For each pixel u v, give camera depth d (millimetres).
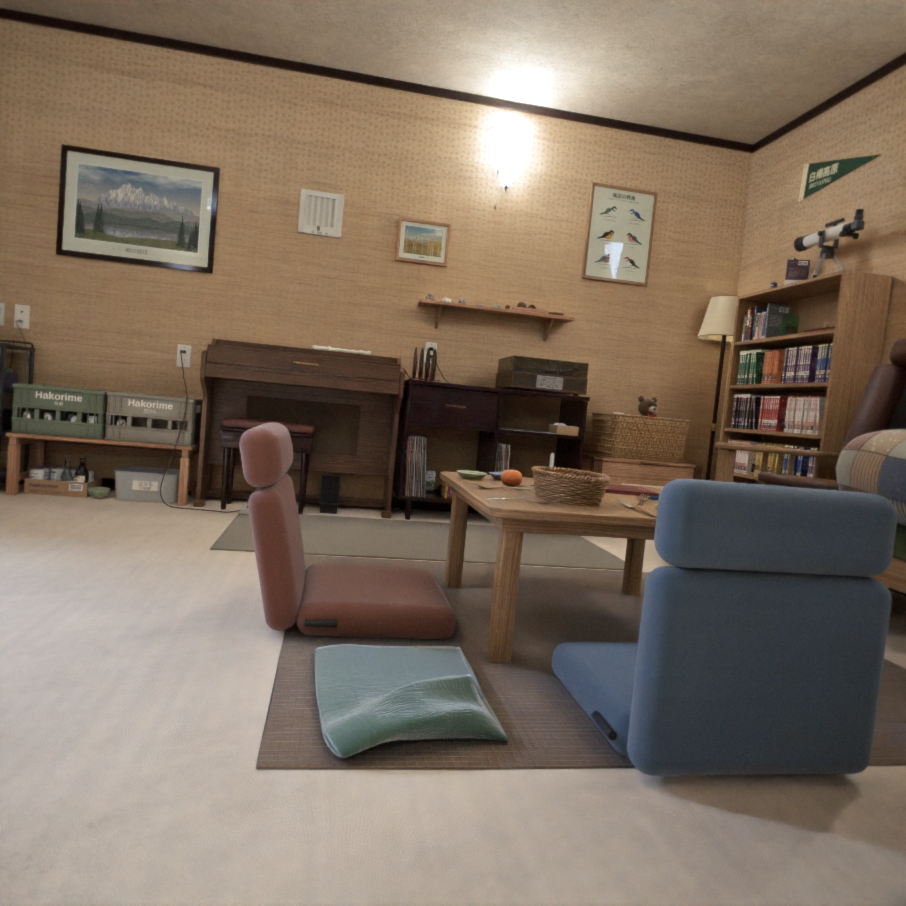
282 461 1667
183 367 3666
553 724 1333
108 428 3295
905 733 1444
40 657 1431
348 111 3715
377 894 834
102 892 796
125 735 1150
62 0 3245
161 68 3531
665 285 4124
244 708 1288
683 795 1125
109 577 2047
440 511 3948
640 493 2118
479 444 3937
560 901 851
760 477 2691
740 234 4186
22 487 3457
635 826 1025
